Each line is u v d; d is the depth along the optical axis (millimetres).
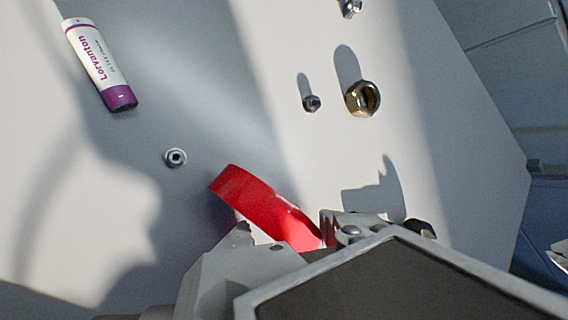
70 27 117
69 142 126
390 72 247
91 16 131
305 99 195
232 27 169
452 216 298
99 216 132
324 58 207
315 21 203
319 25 205
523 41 331
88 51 119
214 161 162
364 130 228
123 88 127
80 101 129
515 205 385
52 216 123
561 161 450
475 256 323
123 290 137
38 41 121
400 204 252
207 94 160
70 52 127
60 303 124
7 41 116
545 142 436
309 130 199
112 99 124
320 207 203
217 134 163
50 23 123
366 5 232
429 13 281
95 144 131
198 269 62
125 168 138
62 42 126
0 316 114
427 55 278
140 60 142
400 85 254
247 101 173
